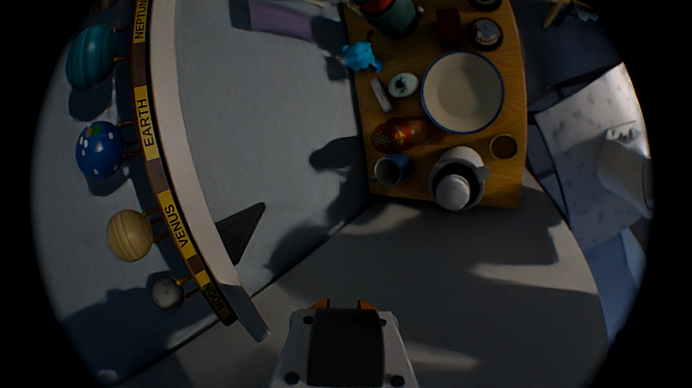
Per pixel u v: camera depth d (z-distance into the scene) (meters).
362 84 0.529
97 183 0.140
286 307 0.306
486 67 0.315
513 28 0.246
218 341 0.234
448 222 0.482
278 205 0.396
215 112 0.273
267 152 0.364
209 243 0.144
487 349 0.169
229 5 0.240
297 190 0.435
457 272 0.315
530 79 0.744
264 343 0.237
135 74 0.090
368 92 0.527
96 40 0.053
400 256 0.396
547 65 0.637
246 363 0.202
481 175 0.296
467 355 0.172
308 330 0.089
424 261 0.365
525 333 0.162
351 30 0.477
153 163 0.115
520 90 0.296
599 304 0.114
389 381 0.057
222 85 0.273
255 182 0.350
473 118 0.381
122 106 0.155
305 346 0.077
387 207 0.637
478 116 0.372
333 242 0.490
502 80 0.302
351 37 0.486
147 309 0.189
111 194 0.158
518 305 0.207
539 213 0.405
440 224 0.482
